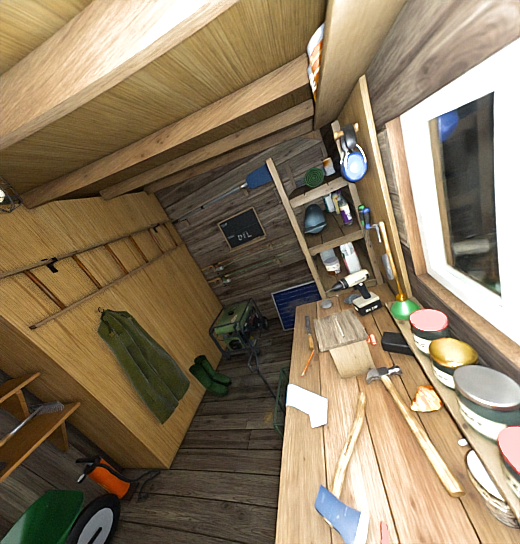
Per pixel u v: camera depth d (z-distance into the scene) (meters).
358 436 0.660
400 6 0.356
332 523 0.521
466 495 0.496
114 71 0.485
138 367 1.702
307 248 1.361
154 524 1.515
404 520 0.500
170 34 0.437
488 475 0.477
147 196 2.536
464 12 0.264
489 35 0.243
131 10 0.429
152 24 0.430
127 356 1.646
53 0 0.418
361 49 0.424
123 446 1.786
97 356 1.572
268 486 1.389
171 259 2.572
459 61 0.288
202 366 2.279
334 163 1.748
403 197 0.629
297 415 0.798
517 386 0.369
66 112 0.578
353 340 0.742
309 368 0.964
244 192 2.387
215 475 1.588
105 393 1.549
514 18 0.215
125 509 1.693
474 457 0.468
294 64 0.848
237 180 2.362
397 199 0.644
